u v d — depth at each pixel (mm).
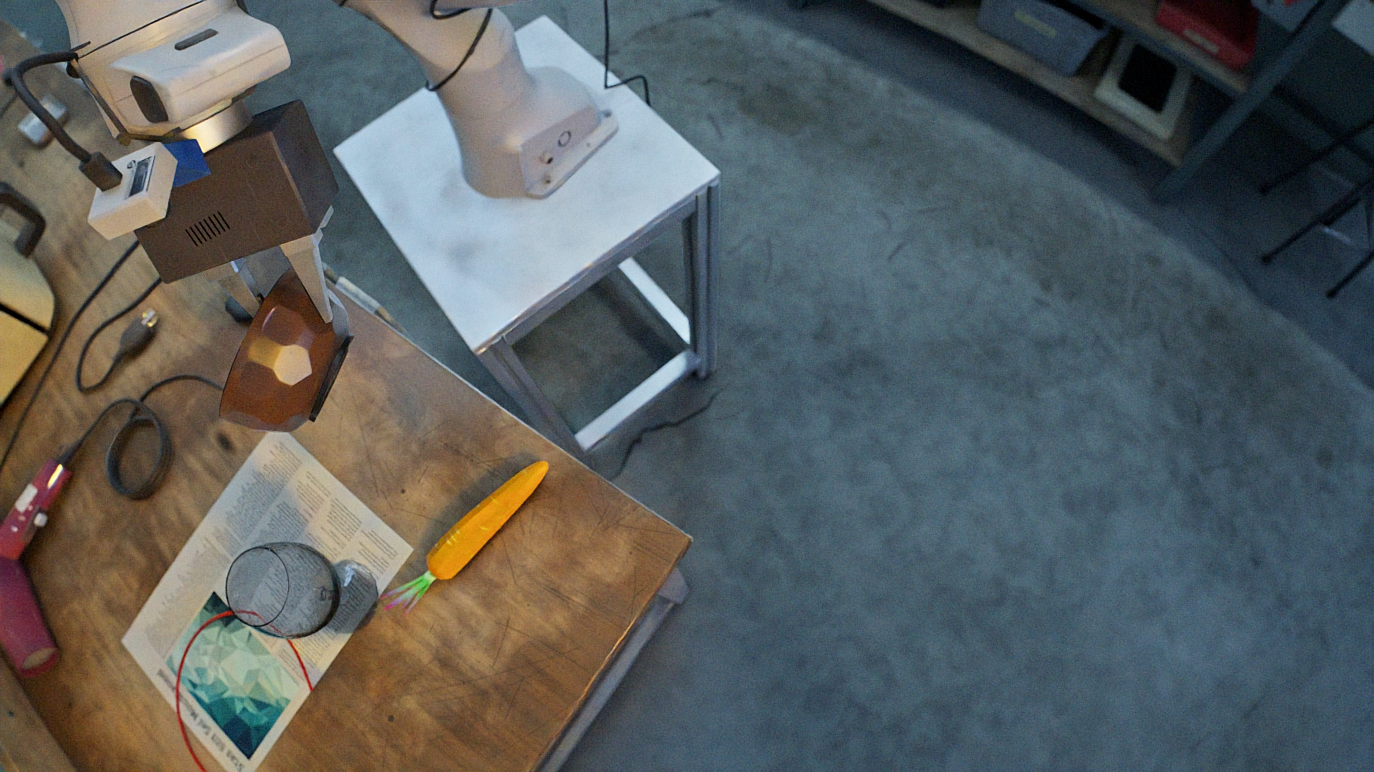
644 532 584
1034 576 1386
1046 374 1542
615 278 1657
